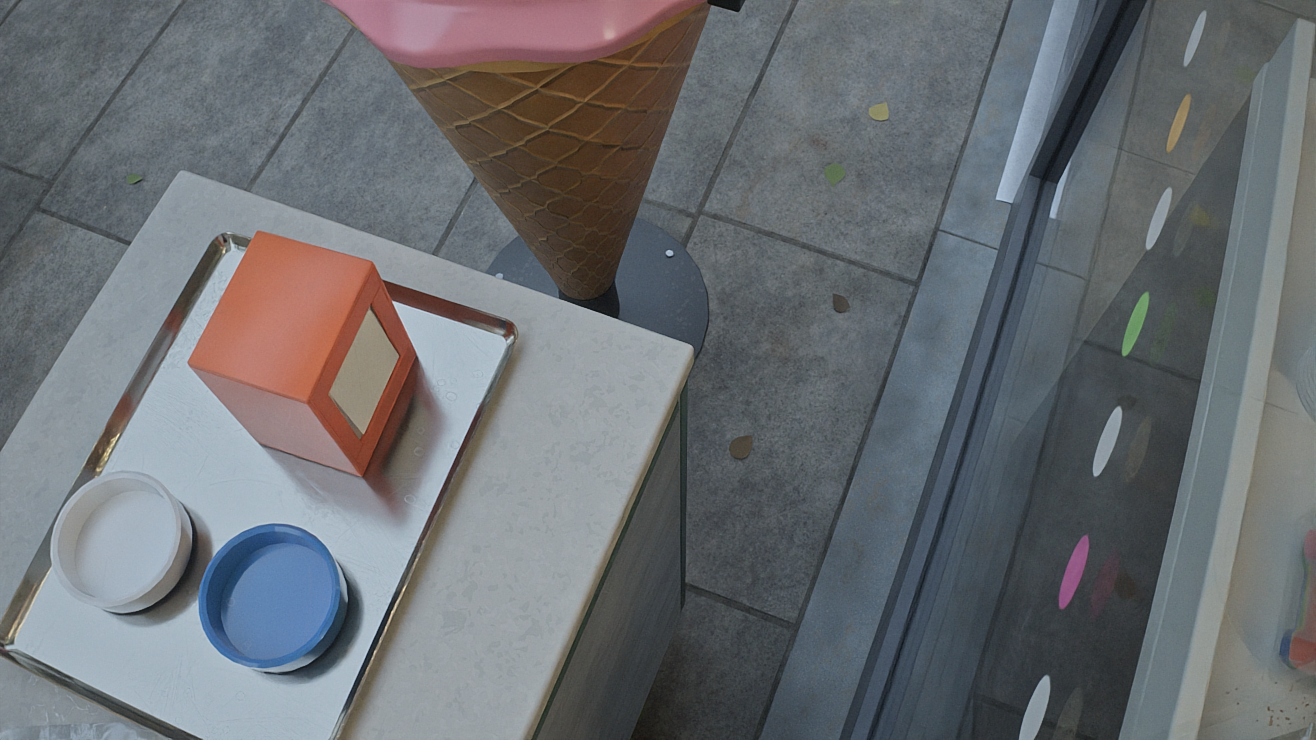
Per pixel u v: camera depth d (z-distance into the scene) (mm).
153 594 787
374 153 2080
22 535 838
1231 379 781
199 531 829
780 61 2128
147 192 2071
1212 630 681
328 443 786
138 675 785
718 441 1811
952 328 1876
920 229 1960
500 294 907
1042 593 1170
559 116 1141
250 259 759
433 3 962
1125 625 836
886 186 2000
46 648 795
